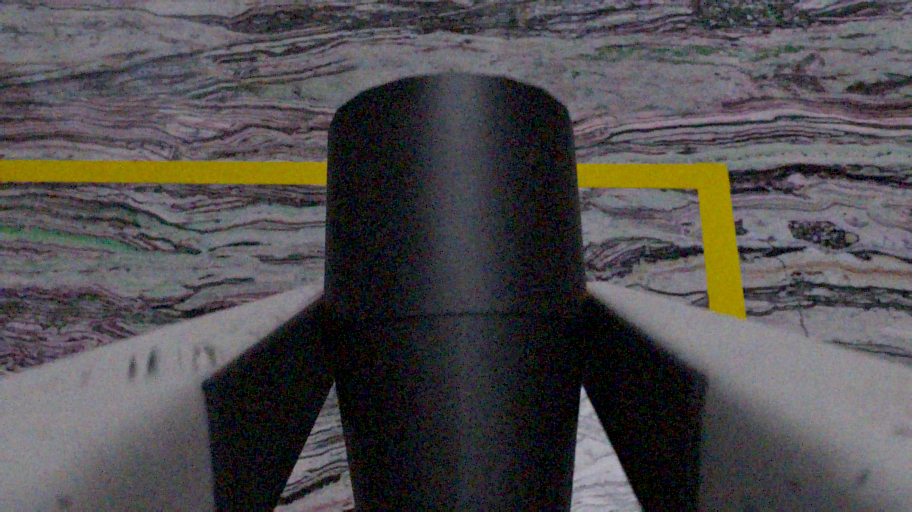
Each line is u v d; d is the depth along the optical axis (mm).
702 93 351
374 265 86
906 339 273
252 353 66
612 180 328
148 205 350
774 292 289
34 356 310
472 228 84
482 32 392
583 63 371
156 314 315
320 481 267
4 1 455
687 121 343
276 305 90
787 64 356
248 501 64
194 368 57
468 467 77
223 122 375
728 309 287
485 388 80
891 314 279
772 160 325
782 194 314
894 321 277
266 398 70
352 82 381
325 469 269
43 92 404
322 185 345
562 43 381
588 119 350
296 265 321
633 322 79
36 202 359
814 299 286
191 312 314
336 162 97
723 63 360
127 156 369
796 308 285
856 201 308
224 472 58
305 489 266
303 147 360
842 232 301
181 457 51
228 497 58
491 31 392
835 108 337
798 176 319
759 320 283
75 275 331
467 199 85
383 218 87
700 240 306
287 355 79
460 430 78
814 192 313
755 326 71
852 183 314
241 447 62
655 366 66
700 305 290
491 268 83
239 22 419
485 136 88
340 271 91
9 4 453
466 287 82
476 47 386
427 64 383
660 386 64
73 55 419
